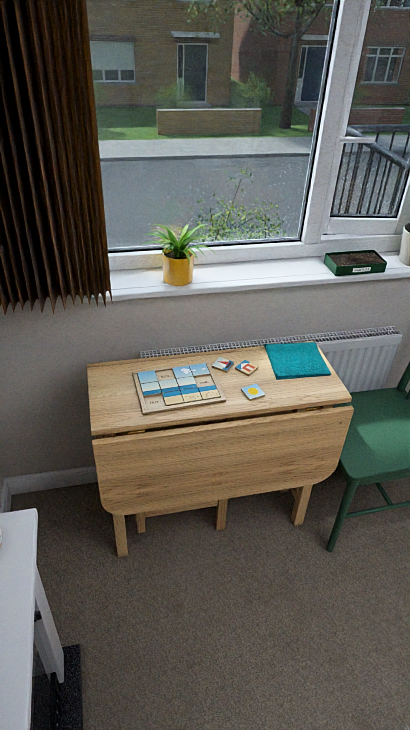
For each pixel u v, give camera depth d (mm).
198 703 1600
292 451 1697
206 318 1868
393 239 1994
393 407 2039
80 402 1978
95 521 2100
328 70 1587
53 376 1875
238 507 2183
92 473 2217
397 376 2294
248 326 1933
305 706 1606
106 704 1588
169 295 1727
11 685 939
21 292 1542
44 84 1234
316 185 1784
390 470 1782
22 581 1095
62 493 2202
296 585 1918
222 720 1567
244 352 1806
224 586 1904
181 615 1813
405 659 1728
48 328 1747
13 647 991
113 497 1638
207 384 1653
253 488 1775
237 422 1569
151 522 2107
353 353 2011
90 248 1487
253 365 1734
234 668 1684
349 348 1988
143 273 1803
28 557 1139
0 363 1790
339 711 1599
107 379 1660
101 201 1451
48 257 1513
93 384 1638
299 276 1833
